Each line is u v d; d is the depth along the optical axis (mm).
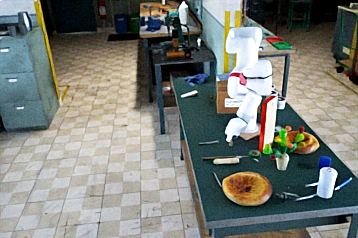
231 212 1434
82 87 4941
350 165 3015
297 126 2072
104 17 7859
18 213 2621
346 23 5249
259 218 1411
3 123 3732
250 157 1793
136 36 7579
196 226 2433
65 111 4233
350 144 3321
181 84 2762
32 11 3810
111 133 3691
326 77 4941
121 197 2744
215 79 2835
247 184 1566
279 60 5717
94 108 4281
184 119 2209
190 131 2065
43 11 7394
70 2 7791
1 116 3693
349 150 3228
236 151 1850
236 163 1749
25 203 2721
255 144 1906
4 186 2928
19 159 3298
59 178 3001
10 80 3525
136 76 5273
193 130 2075
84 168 3123
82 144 3507
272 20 8427
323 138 3438
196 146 1910
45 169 3132
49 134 3722
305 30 7525
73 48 6887
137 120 3943
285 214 1416
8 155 3370
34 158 3304
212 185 1598
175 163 3142
